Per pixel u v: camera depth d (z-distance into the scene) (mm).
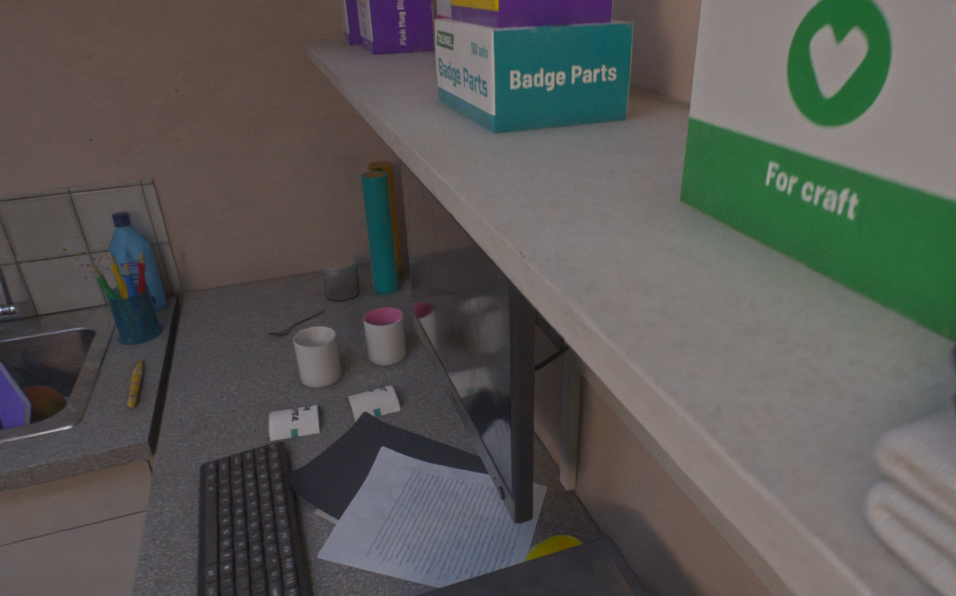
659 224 291
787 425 162
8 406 1307
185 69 1432
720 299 224
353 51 1000
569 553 662
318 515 946
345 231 1715
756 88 255
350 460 1050
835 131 223
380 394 1173
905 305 208
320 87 1541
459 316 811
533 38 443
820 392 174
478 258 685
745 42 257
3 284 1426
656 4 576
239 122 1515
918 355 189
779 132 248
